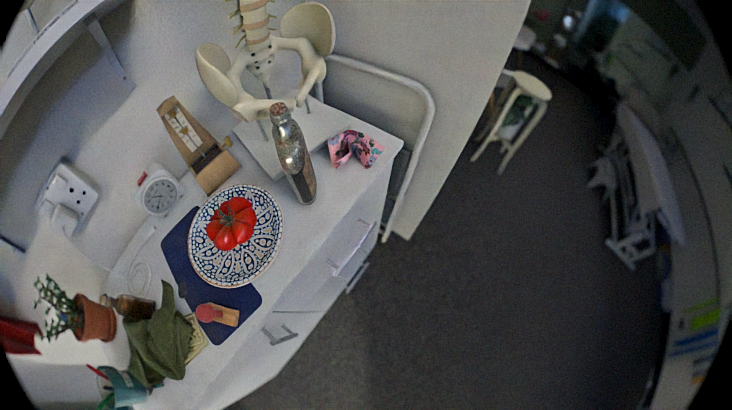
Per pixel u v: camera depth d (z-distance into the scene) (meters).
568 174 1.521
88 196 0.220
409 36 0.400
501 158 1.570
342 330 1.009
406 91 0.526
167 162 0.410
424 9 0.332
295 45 0.354
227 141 0.442
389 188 0.827
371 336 0.995
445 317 1.033
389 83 0.537
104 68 0.174
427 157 0.666
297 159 0.296
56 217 0.139
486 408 0.744
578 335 0.865
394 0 0.347
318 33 0.361
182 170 0.461
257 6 0.238
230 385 0.356
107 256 0.311
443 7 0.308
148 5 0.179
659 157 0.815
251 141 0.466
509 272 1.136
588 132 1.889
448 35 0.350
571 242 1.205
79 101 0.154
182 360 0.240
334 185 0.430
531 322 0.970
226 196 0.388
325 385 0.860
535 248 1.202
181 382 0.227
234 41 0.396
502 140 1.356
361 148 0.433
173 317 0.272
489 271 1.147
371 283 1.133
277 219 0.362
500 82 1.303
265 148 0.454
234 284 0.300
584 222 1.281
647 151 0.812
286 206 0.407
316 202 0.411
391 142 0.486
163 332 0.246
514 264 1.159
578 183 1.475
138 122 0.298
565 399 0.647
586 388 0.636
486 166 1.524
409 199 0.913
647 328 0.671
